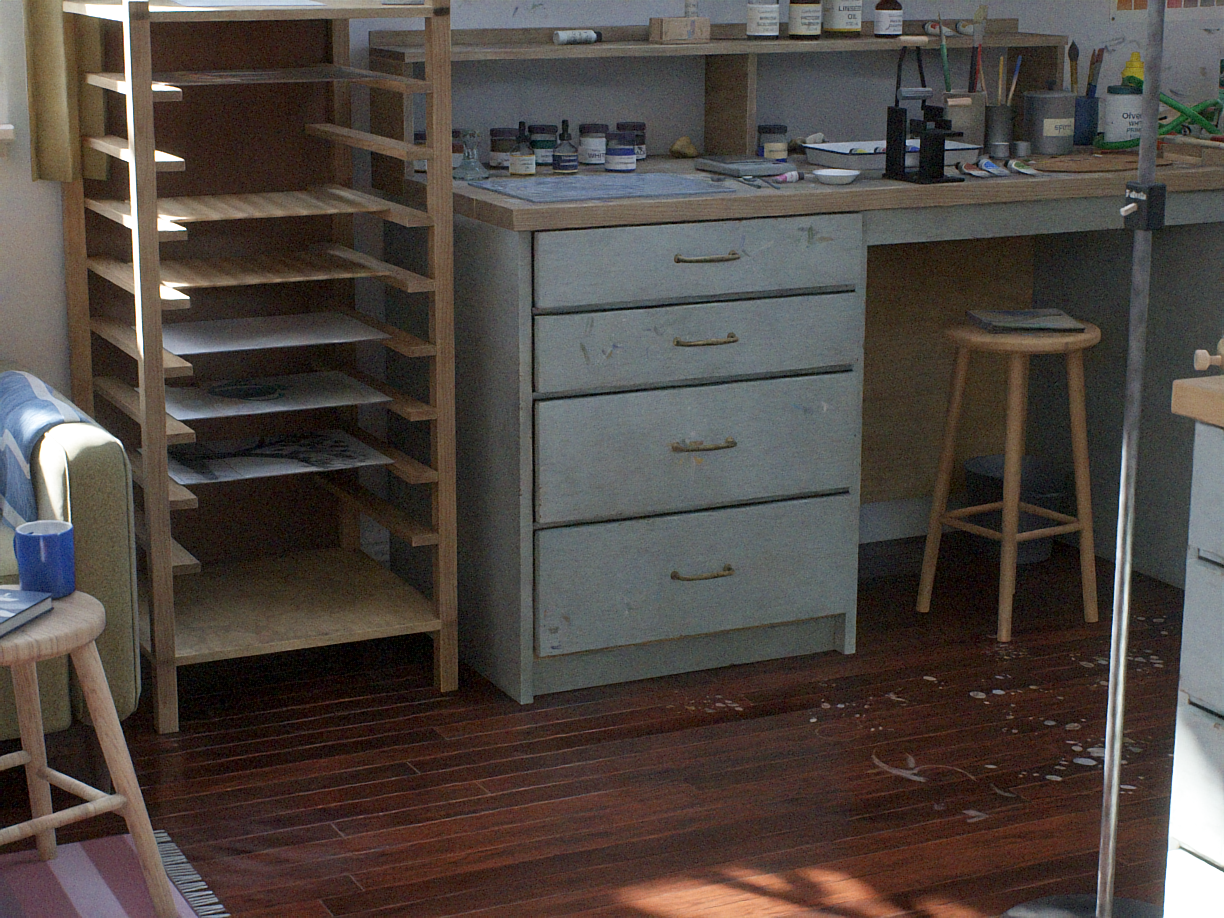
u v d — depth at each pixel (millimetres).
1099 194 4490
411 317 4505
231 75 4100
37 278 4355
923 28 4989
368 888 3410
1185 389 2618
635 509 4189
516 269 4023
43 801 3439
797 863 3506
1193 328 4811
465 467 4328
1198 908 2695
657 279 4110
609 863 3503
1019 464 4522
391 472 4693
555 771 3875
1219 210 4665
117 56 4300
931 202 4325
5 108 4263
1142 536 5029
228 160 4433
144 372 3891
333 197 4255
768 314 4224
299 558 4628
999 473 5263
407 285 4071
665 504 4214
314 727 4078
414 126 4618
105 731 3211
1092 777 3857
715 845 3572
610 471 4150
